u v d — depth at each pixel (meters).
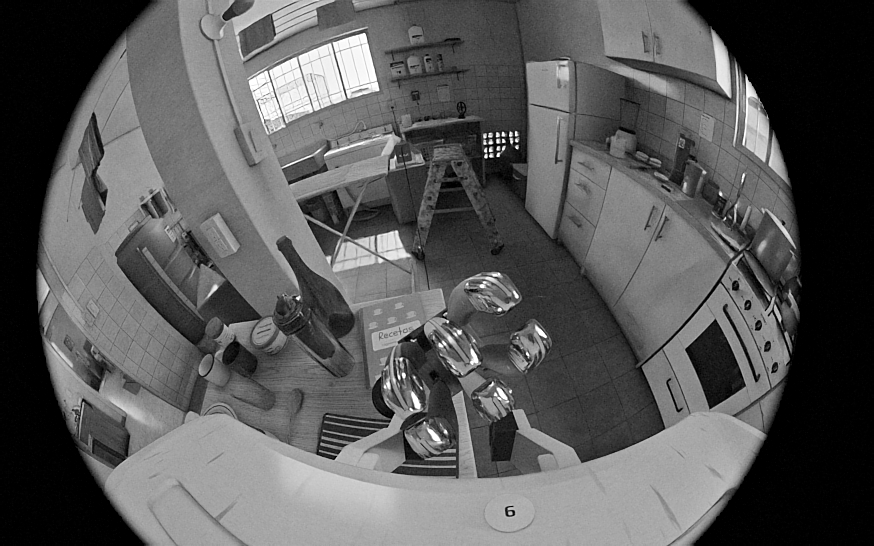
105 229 0.604
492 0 1.187
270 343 0.494
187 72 0.159
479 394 0.054
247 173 0.432
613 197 0.901
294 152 2.403
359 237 2.263
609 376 0.886
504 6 1.231
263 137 0.489
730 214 0.329
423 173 1.960
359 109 2.172
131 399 0.989
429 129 2.438
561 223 1.525
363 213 2.641
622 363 0.904
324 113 2.133
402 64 1.754
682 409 0.428
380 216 2.497
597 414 0.777
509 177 2.643
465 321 0.123
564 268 1.490
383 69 1.861
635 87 0.678
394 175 1.895
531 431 0.066
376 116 2.262
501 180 2.686
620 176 0.798
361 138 2.352
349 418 0.392
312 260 0.750
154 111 0.172
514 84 2.011
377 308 0.581
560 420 0.827
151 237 0.939
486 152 2.706
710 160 0.372
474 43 1.657
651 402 0.675
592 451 0.657
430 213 1.562
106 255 0.509
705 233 0.356
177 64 0.129
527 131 2.441
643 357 0.783
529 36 1.392
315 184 1.088
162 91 0.151
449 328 0.068
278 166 0.576
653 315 0.722
